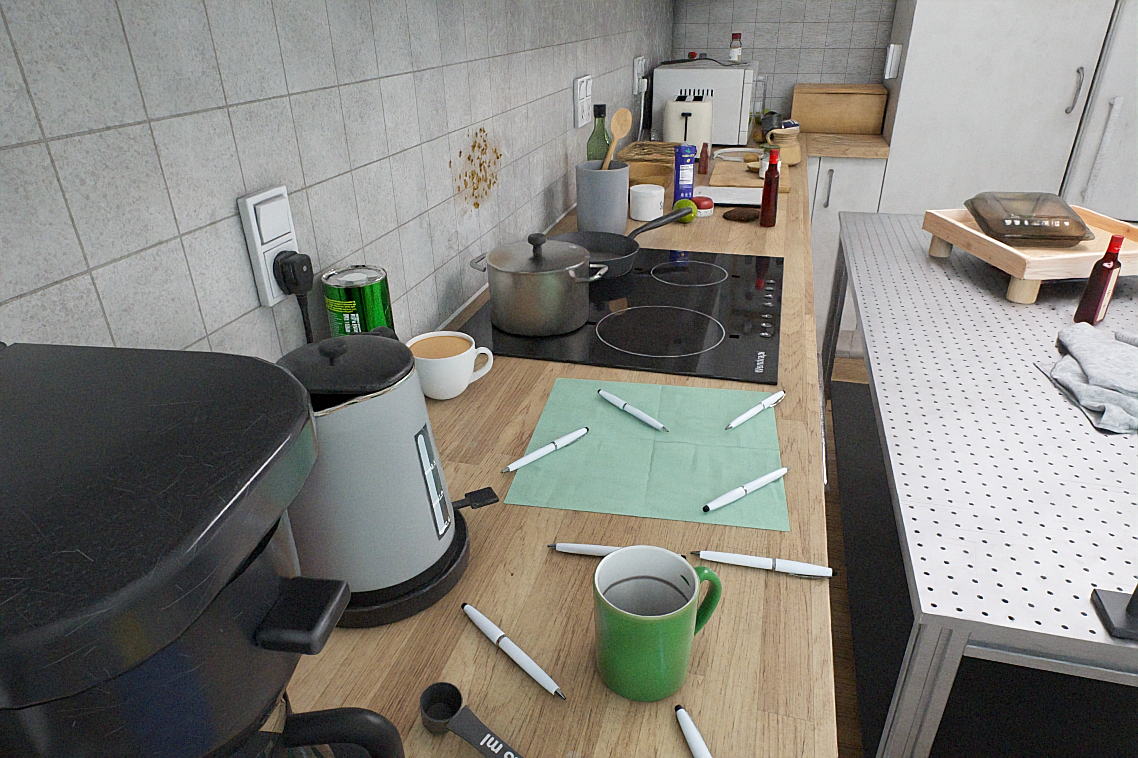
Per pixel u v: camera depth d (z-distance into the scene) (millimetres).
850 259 1819
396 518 621
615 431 927
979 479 982
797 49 3138
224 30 691
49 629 202
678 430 927
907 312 1507
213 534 243
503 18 1345
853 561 1681
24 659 202
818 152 2739
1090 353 1235
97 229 584
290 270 771
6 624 202
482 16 1254
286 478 288
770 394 1009
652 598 609
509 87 1412
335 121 878
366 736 370
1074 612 768
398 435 603
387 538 622
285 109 787
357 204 944
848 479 1969
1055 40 2425
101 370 343
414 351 993
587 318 1229
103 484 261
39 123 529
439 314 1222
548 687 573
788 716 556
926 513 919
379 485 604
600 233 1565
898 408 1155
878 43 3049
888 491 1918
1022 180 2636
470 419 960
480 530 757
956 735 1281
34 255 537
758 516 770
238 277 747
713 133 2695
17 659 201
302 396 321
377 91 960
